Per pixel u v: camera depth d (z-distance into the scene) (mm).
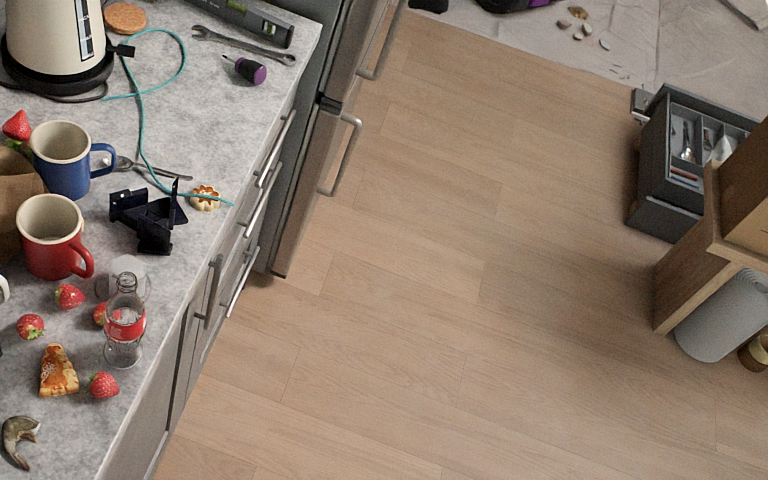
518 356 2320
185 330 1340
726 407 2391
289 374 2112
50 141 1116
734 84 3400
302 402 2073
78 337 1018
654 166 2739
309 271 2320
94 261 1087
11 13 1161
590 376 2339
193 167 1224
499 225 2605
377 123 2749
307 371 2129
